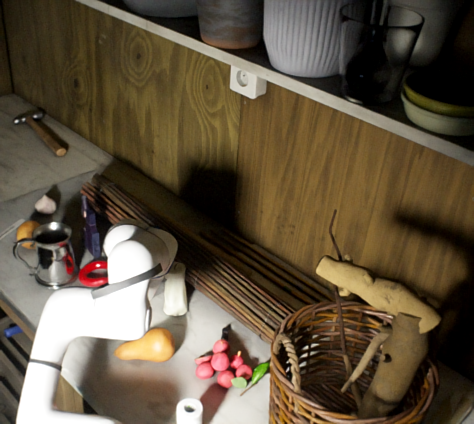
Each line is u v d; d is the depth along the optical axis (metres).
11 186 1.813
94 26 1.826
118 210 1.594
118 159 1.992
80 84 2.001
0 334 1.871
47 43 2.063
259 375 1.217
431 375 1.010
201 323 1.369
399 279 1.323
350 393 1.215
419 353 0.925
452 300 1.243
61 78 2.077
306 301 1.440
